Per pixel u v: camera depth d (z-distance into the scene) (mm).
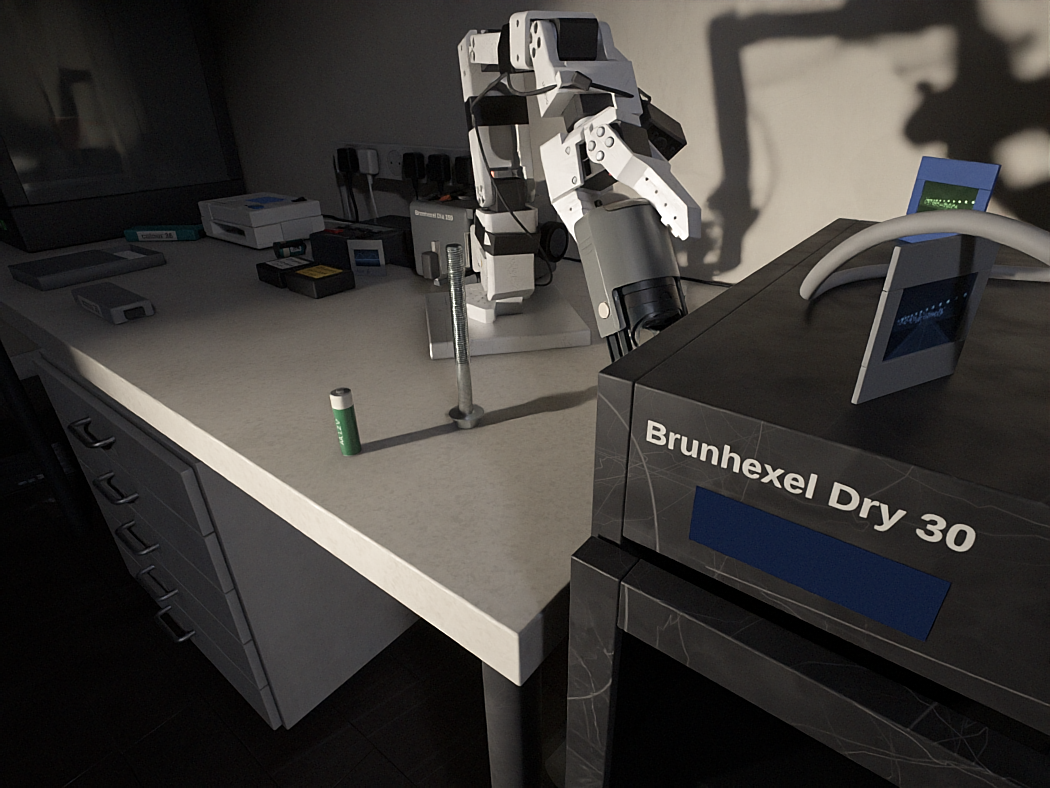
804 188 666
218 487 774
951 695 348
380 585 357
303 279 740
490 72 516
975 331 240
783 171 672
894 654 182
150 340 627
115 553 1470
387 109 1024
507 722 393
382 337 622
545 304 653
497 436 441
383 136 1055
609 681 251
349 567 1007
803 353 223
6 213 962
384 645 1144
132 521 1048
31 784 980
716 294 729
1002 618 158
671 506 215
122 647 1220
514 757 412
